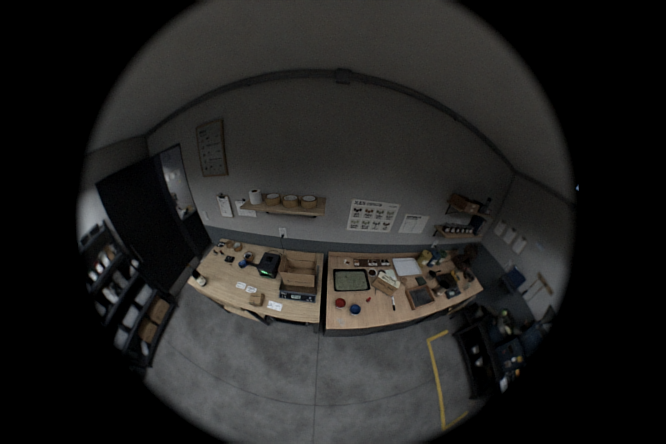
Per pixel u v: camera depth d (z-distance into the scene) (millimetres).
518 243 521
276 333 1101
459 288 840
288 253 951
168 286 858
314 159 813
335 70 488
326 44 261
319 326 1261
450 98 390
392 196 936
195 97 442
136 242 470
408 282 1008
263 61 341
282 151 782
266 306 744
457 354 565
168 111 388
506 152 449
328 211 1023
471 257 921
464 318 1003
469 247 983
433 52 145
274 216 1062
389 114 627
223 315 1090
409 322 1138
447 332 928
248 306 707
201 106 518
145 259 572
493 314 485
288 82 531
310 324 1274
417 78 367
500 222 881
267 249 1234
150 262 645
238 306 697
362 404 381
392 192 918
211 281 778
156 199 801
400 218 1041
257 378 556
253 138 723
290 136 730
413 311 751
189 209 1547
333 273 1073
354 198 955
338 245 1220
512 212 669
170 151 1713
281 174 869
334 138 737
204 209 1043
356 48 271
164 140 577
